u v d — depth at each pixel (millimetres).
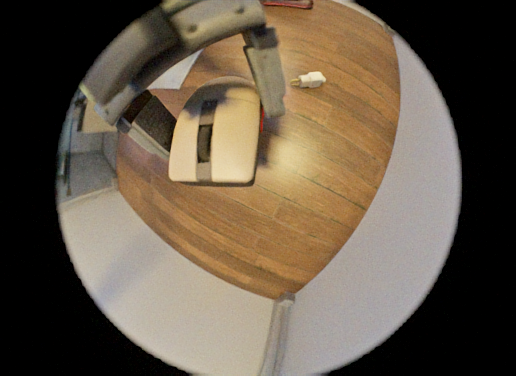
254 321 237
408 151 134
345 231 245
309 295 247
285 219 267
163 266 289
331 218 247
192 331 143
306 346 102
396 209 141
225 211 292
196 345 106
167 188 320
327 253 263
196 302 237
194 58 222
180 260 348
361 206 228
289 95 218
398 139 167
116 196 386
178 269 312
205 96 72
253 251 300
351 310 108
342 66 174
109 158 1619
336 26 131
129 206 403
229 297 298
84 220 157
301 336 141
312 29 156
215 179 72
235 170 72
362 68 160
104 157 1657
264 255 296
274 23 169
